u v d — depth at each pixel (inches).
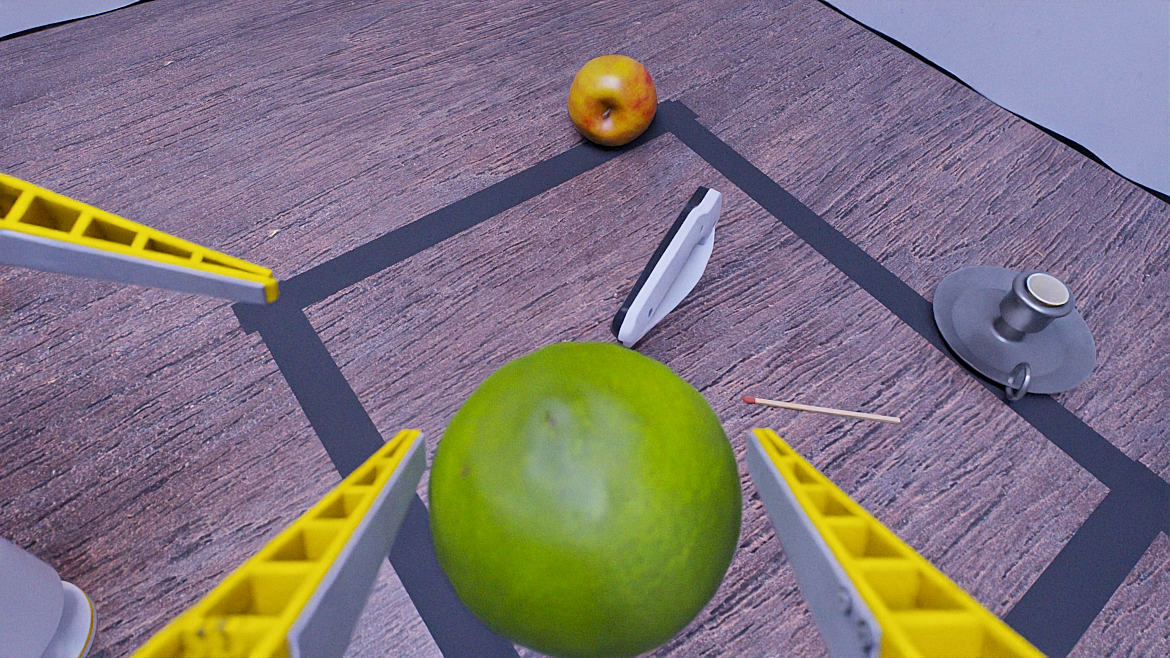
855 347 18.70
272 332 18.10
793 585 14.74
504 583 4.79
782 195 22.30
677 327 18.83
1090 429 17.45
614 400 5.11
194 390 16.95
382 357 17.79
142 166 21.74
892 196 22.53
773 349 18.53
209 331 18.03
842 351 18.60
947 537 15.55
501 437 5.03
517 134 23.58
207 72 24.91
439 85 25.09
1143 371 18.66
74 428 16.18
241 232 20.22
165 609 13.87
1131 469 16.81
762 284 19.93
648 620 4.89
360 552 4.02
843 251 20.89
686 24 28.46
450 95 24.75
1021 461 16.82
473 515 4.86
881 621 3.20
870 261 20.68
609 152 23.21
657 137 23.84
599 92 21.19
